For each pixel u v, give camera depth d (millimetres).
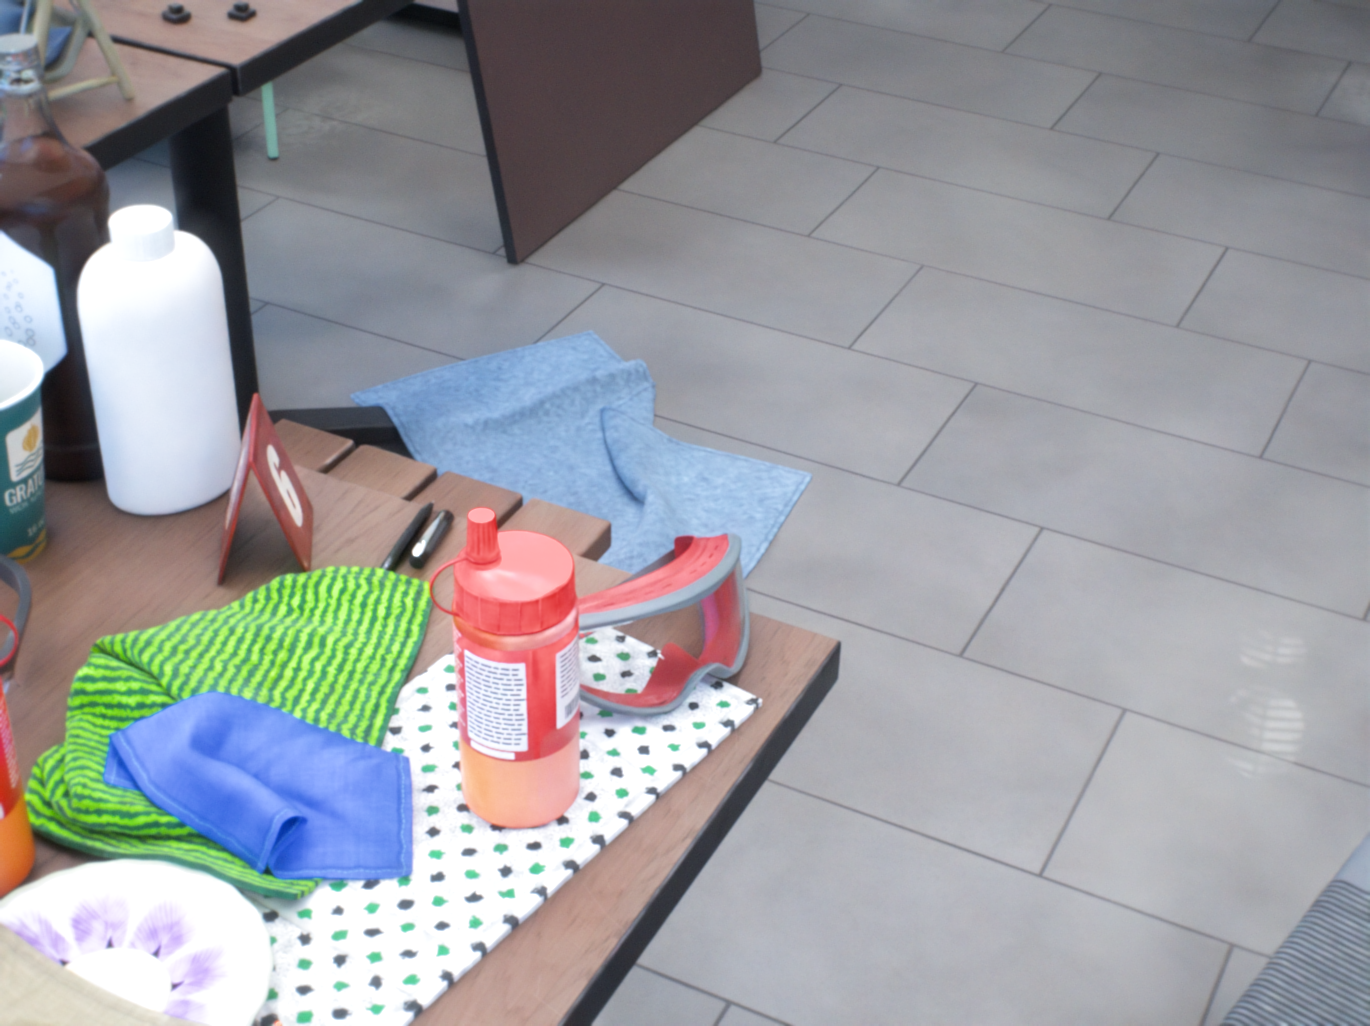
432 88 3753
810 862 2113
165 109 1789
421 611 1252
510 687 1037
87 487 1363
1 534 1266
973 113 3728
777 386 2905
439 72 3816
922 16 4125
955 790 2210
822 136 3625
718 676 1198
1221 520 2656
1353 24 4151
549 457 2727
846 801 2191
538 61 3166
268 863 1052
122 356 1265
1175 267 3244
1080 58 3962
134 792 1094
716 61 3686
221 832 1067
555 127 3233
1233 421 2861
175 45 1897
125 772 1104
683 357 2966
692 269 3193
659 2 3477
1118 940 2034
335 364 2921
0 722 1006
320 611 1244
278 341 2971
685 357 2966
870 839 2143
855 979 1981
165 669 1146
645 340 3004
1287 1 4251
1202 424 2852
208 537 1319
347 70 3811
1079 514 2658
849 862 2114
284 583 1255
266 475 1250
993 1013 1951
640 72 3449
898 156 3564
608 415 2772
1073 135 3658
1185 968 2006
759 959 1999
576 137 3292
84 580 1277
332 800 1080
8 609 1251
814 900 2068
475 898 1054
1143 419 2859
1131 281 3200
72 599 1261
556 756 1074
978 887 2090
